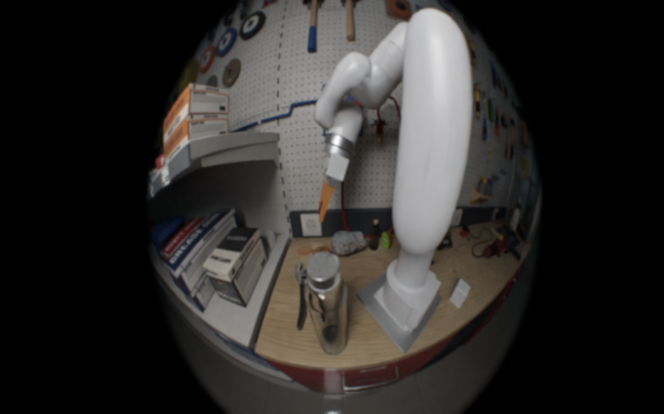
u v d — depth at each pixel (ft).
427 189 0.370
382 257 1.600
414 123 0.345
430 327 0.820
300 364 0.673
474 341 1.985
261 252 1.383
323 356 0.740
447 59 0.189
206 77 0.875
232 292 0.863
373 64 0.592
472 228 1.948
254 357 1.064
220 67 0.909
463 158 0.285
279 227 1.975
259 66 1.103
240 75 1.086
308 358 0.715
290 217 1.814
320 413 1.486
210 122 0.568
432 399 1.306
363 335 0.876
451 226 2.015
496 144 1.480
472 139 1.522
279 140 1.529
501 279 0.848
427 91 0.274
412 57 0.266
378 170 1.739
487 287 0.885
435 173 0.339
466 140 0.263
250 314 0.910
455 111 0.244
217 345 1.157
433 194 0.362
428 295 0.808
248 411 0.934
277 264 1.507
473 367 1.352
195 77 0.725
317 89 1.340
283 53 1.090
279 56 1.096
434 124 0.296
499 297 1.204
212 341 1.155
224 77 0.981
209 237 0.995
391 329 0.865
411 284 0.852
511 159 1.434
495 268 1.035
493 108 1.187
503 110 1.110
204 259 0.878
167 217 1.048
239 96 1.214
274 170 1.668
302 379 1.002
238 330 0.745
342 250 1.498
